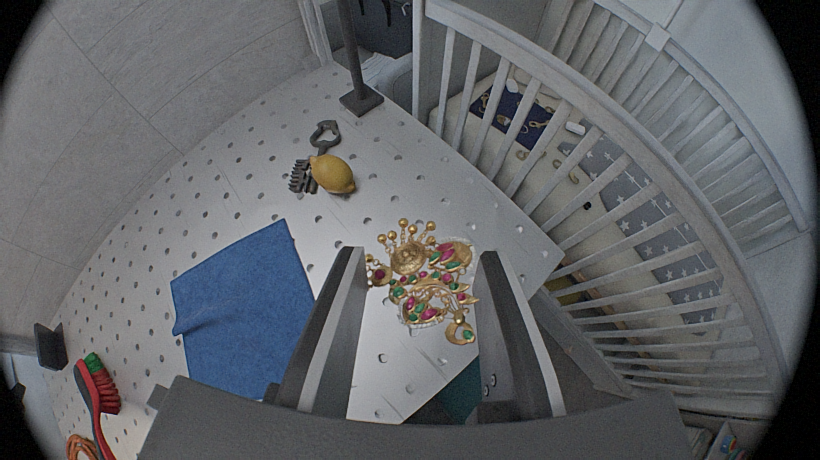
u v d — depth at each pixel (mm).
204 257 358
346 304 70
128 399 267
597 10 576
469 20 377
